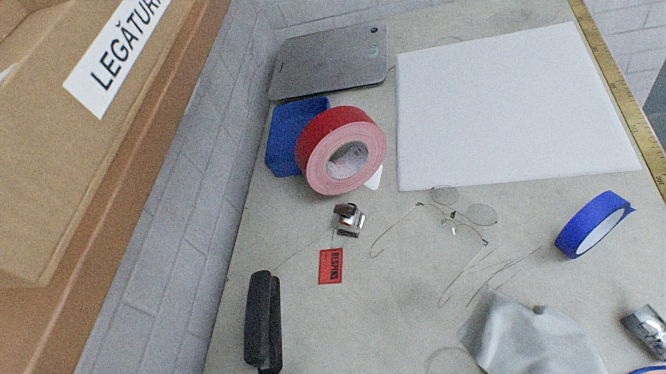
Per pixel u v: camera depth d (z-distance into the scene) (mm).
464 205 618
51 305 135
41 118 144
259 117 967
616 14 981
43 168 143
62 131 152
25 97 140
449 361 497
